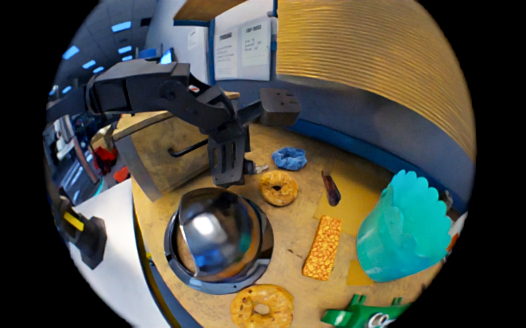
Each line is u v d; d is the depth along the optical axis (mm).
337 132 386
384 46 91
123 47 1908
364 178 293
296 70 214
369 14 73
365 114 327
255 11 366
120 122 157
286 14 160
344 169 330
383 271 66
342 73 164
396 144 276
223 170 177
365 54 122
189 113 109
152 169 186
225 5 334
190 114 110
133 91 69
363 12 78
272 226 204
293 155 353
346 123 386
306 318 60
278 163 330
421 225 82
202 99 128
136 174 159
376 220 123
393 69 100
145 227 163
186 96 94
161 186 210
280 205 232
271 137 485
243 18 417
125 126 132
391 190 112
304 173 321
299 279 121
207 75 780
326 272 114
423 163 201
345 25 114
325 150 416
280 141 461
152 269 485
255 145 435
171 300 320
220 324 52
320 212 223
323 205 236
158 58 1318
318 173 320
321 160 368
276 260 151
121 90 65
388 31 70
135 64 72
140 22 1217
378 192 243
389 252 71
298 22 158
